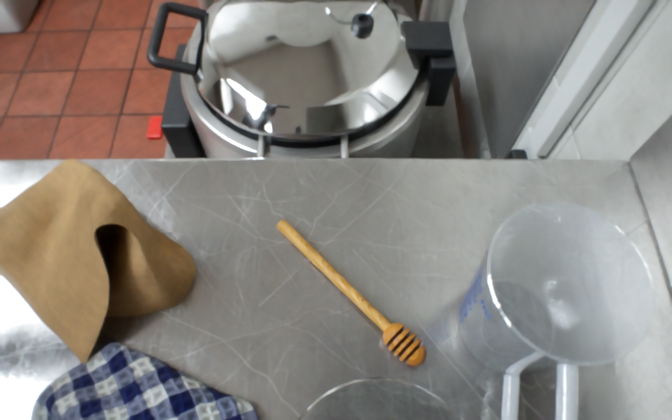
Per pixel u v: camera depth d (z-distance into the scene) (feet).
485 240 1.319
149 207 1.350
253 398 1.118
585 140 1.846
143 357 1.112
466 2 3.431
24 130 4.960
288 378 1.141
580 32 1.864
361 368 1.154
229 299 1.229
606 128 1.699
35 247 1.261
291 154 2.265
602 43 1.589
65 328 1.143
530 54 2.302
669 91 1.358
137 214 1.099
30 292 1.221
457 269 1.278
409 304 1.231
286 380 1.138
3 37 5.624
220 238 1.309
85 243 1.128
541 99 2.239
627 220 1.354
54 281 1.194
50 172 1.340
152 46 2.298
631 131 1.550
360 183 1.397
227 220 1.335
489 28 2.889
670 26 1.342
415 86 2.475
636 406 1.114
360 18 2.363
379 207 1.361
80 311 1.123
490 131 2.904
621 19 1.473
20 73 5.342
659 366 1.159
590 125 1.808
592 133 1.794
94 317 1.109
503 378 1.146
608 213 1.364
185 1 5.924
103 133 4.952
